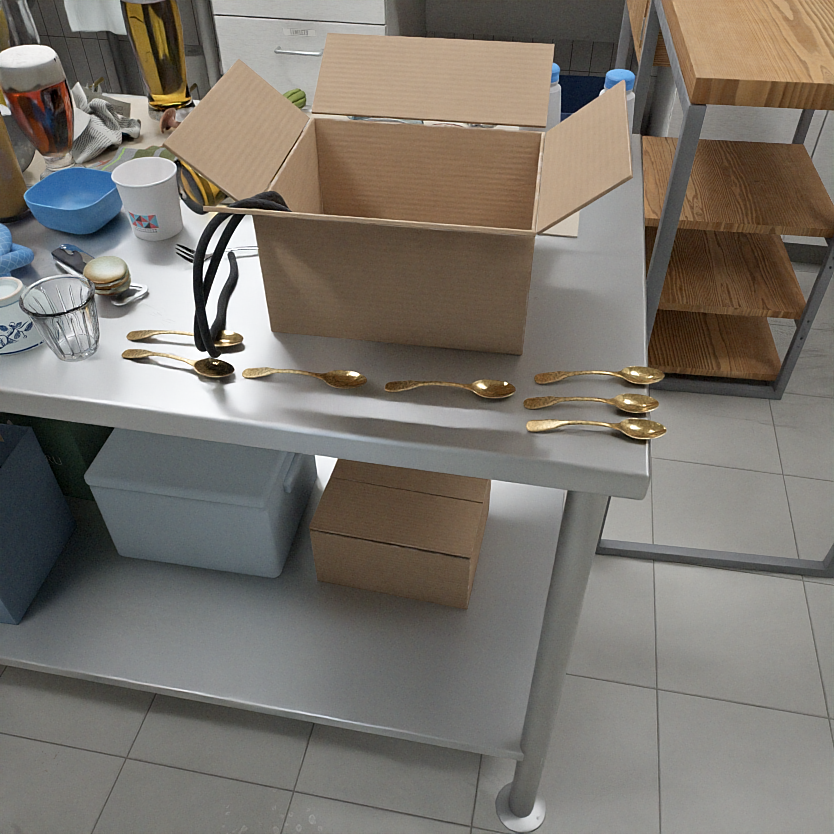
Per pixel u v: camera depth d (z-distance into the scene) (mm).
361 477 1345
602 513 778
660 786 1338
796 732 1404
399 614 1319
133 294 883
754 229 1750
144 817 1303
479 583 1363
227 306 866
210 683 1231
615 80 1054
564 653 947
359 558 1294
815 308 1840
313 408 747
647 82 1549
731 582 1633
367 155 915
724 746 1386
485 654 1266
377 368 789
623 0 2564
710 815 1303
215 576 1375
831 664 1499
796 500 1793
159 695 1457
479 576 1374
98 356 803
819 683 1471
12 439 1311
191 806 1315
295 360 798
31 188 967
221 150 757
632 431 721
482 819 1299
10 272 915
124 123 1169
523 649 1272
